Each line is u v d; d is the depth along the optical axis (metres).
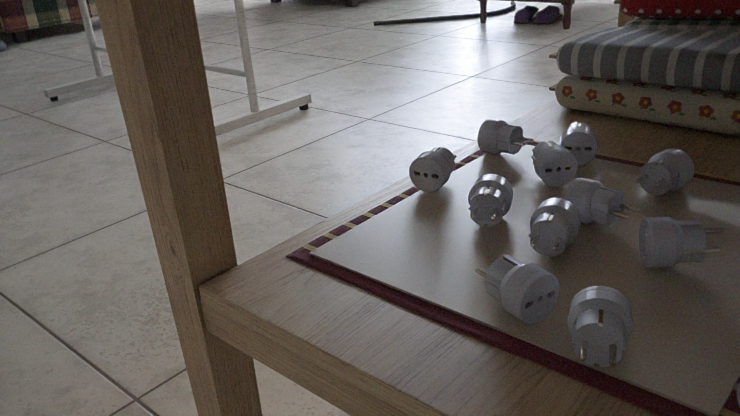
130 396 0.938
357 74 2.559
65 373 0.996
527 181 0.773
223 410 0.690
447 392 0.463
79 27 4.160
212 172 0.604
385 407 0.489
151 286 1.211
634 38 0.960
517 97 2.135
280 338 0.551
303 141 1.886
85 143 2.008
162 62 0.539
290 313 0.565
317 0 4.538
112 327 1.099
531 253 0.622
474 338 0.516
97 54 2.580
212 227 0.620
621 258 0.602
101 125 2.169
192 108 0.571
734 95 0.860
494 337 0.514
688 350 0.480
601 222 0.641
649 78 0.903
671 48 0.884
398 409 0.479
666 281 0.563
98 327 1.102
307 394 0.917
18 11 3.692
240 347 0.610
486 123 0.843
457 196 0.749
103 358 1.024
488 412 0.442
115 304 1.163
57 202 1.602
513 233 0.660
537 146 0.771
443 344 0.512
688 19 1.090
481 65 2.554
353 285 0.599
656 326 0.508
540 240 0.602
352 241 0.668
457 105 2.100
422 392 0.464
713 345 0.483
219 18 4.101
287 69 2.717
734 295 0.538
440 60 2.676
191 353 0.680
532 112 1.018
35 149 1.988
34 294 1.214
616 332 0.447
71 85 2.530
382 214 0.720
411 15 3.714
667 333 0.499
